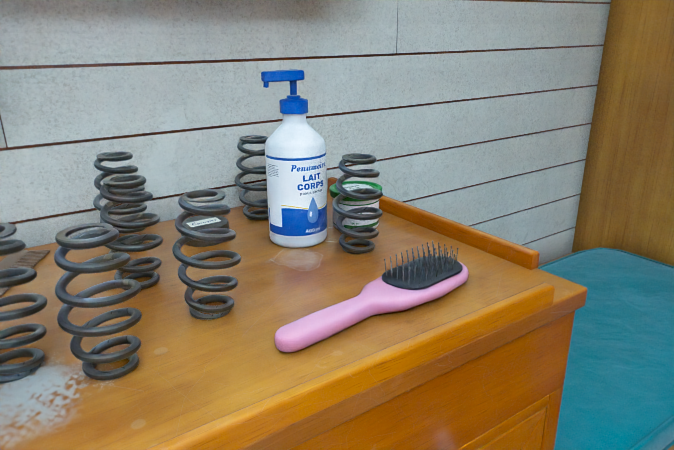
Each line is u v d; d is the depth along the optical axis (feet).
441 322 1.597
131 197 1.689
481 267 1.963
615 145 4.152
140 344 1.384
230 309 1.674
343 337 1.521
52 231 2.216
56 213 2.206
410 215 2.422
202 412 1.228
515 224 4.062
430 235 2.270
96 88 2.165
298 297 1.750
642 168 4.023
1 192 2.076
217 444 1.089
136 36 2.197
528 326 1.656
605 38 4.056
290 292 1.784
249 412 1.129
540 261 4.402
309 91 2.727
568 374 2.690
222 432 1.089
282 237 2.128
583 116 4.183
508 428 1.824
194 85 2.385
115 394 1.292
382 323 1.593
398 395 1.384
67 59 2.080
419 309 1.671
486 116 3.544
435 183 3.441
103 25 2.119
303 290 1.797
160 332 1.553
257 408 1.140
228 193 2.623
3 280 1.245
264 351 1.458
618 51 3.998
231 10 2.389
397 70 3.014
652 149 3.939
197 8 2.304
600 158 4.269
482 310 1.529
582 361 2.800
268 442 1.168
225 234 1.549
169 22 2.254
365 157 2.037
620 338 3.006
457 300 1.725
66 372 1.377
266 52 2.537
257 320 1.613
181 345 1.489
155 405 1.253
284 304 1.706
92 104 2.172
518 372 1.762
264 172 2.362
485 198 3.773
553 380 1.915
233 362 1.411
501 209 3.912
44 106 2.079
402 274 1.727
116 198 1.673
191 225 2.188
